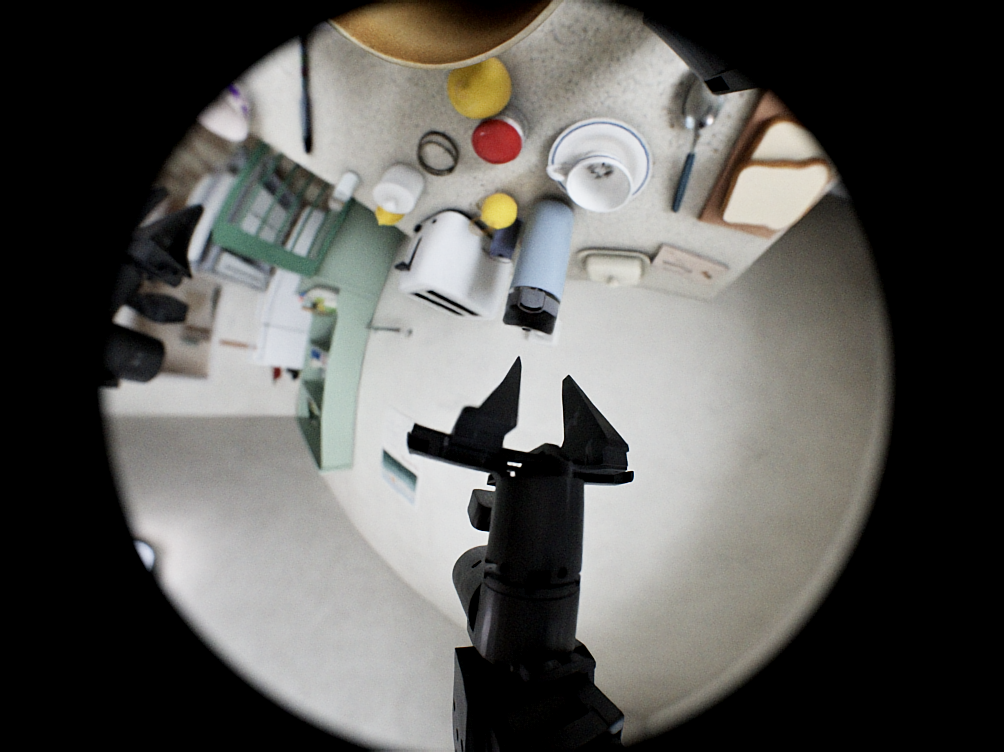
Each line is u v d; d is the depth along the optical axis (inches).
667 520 13.27
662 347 15.94
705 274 9.89
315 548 27.60
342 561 28.28
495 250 13.72
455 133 5.97
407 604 24.45
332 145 5.54
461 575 4.04
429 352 29.53
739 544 8.39
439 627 21.16
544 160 7.12
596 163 6.00
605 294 18.99
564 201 9.61
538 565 2.60
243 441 43.86
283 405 78.84
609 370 18.43
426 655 14.88
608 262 13.80
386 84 2.94
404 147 6.73
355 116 4.15
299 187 27.42
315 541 29.40
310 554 25.37
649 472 15.28
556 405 20.62
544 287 9.76
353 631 14.64
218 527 15.39
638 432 16.44
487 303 18.23
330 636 11.98
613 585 14.04
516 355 23.18
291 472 46.93
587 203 7.78
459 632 20.95
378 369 36.09
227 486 25.13
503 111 4.22
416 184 9.14
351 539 35.94
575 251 15.48
